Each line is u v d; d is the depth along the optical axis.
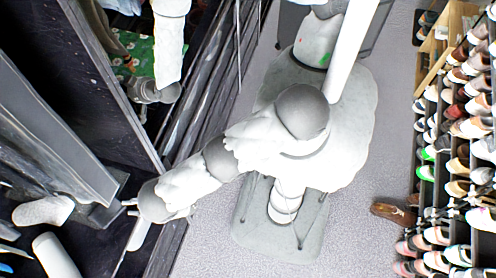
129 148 1.171
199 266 1.934
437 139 1.836
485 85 1.555
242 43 2.164
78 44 0.710
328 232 2.017
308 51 0.907
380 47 2.690
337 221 2.047
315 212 1.889
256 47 2.701
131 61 1.314
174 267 1.933
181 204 0.740
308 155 0.855
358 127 0.880
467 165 1.621
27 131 0.696
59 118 0.778
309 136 0.677
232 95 2.268
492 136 1.389
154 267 1.568
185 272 1.920
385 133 2.327
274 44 2.715
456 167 1.584
